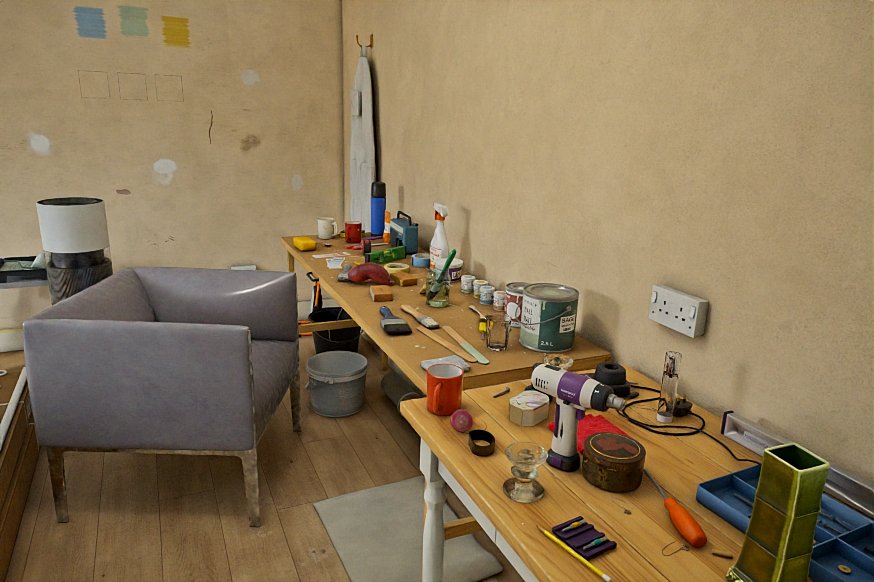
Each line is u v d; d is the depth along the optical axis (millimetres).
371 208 3131
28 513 2234
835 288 1210
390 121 3238
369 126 3360
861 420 1190
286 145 3886
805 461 887
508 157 2230
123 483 2414
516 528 1048
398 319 1931
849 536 1033
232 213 3867
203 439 2077
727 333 1443
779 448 892
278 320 2602
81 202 2727
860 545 1040
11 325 3557
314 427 2860
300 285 4168
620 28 1668
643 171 1637
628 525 1067
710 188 1450
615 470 1140
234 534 2154
